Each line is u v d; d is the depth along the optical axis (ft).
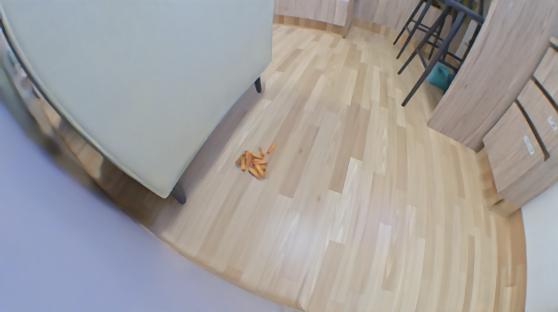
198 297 0.509
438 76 3.500
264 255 1.690
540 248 0.979
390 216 1.961
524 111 1.385
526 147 1.292
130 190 1.885
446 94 2.302
